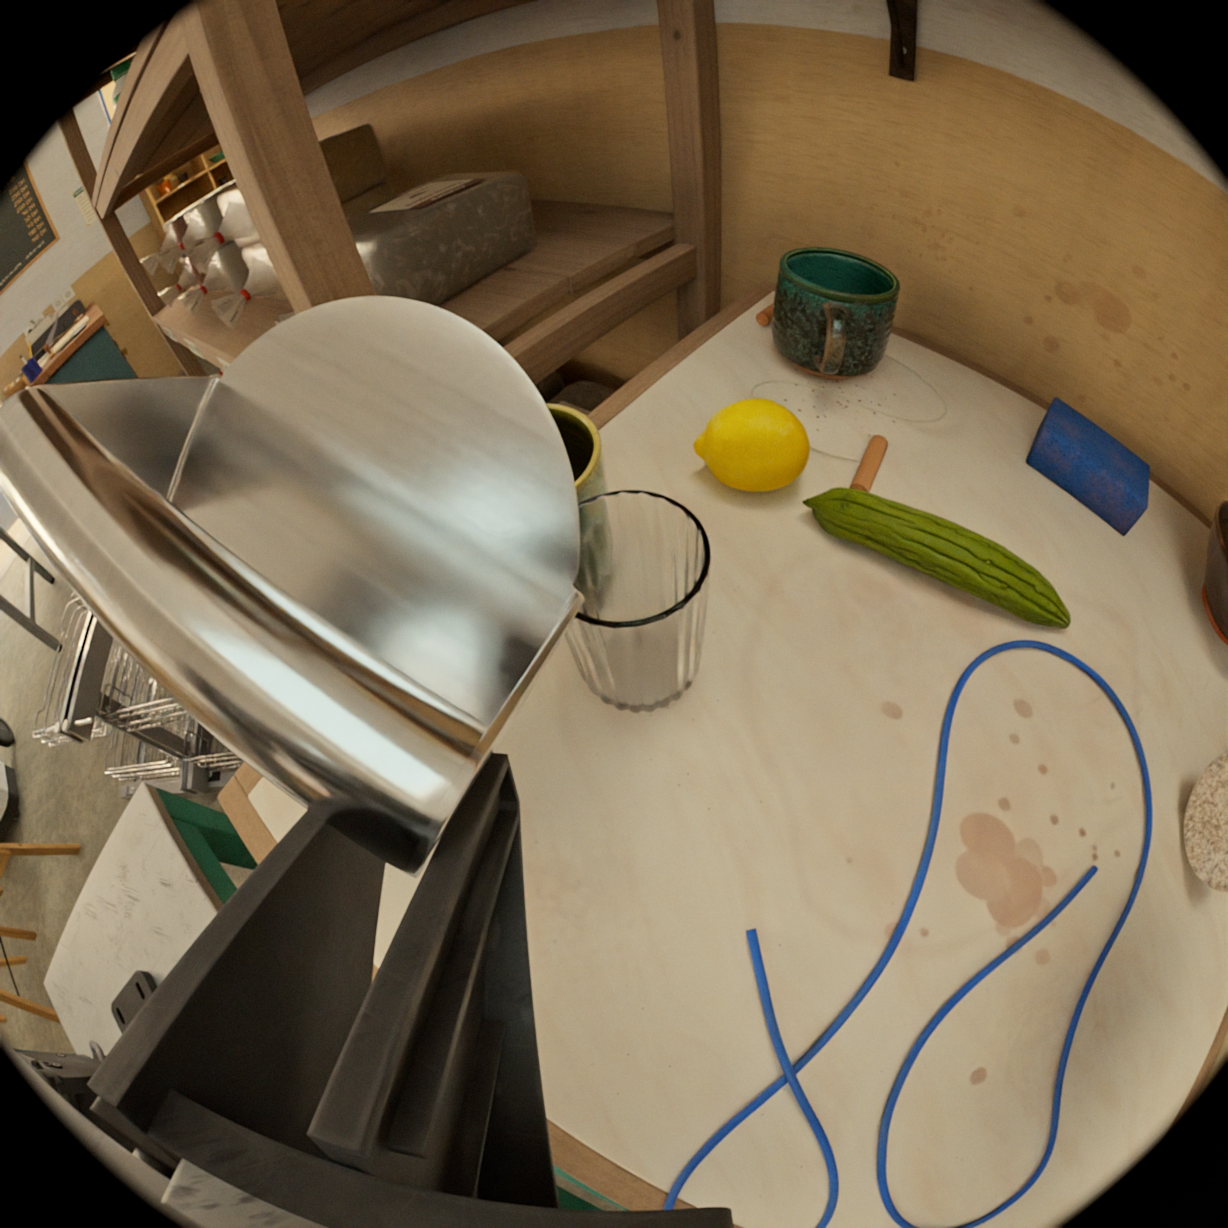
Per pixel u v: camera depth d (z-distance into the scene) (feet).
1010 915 0.637
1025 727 0.796
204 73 0.312
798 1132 0.516
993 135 0.749
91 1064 0.371
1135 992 0.478
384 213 1.227
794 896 0.722
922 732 0.825
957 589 0.957
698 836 0.788
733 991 0.658
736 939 0.699
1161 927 0.526
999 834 0.712
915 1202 0.385
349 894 0.232
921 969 0.627
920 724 0.832
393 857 0.197
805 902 0.715
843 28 0.717
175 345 2.761
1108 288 0.844
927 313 1.367
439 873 0.194
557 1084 0.599
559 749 0.882
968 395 1.268
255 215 0.603
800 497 1.108
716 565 1.038
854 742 0.834
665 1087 0.586
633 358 2.447
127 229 5.368
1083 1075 0.427
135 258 2.052
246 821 0.852
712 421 1.029
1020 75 0.531
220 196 1.258
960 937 0.640
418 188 1.344
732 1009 0.643
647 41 1.042
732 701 0.895
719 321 1.520
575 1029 0.647
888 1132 0.474
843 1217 0.401
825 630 0.944
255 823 0.849
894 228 1.207
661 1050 0.620
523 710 0.923
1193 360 0.749
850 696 0.875
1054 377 1.191
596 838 0.801
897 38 0.624
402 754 0.198
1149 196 0.530
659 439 1.236
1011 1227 0.267
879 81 0.819
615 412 1.314
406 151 1.991
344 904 0.225
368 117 1.851
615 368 2.583
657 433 1.248
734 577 1.020
